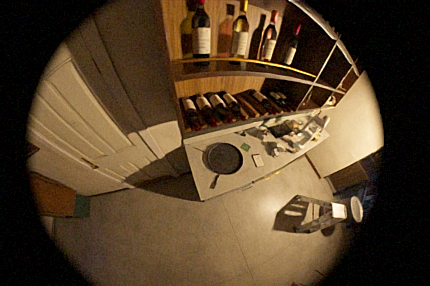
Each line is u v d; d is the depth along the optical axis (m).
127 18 0.185
